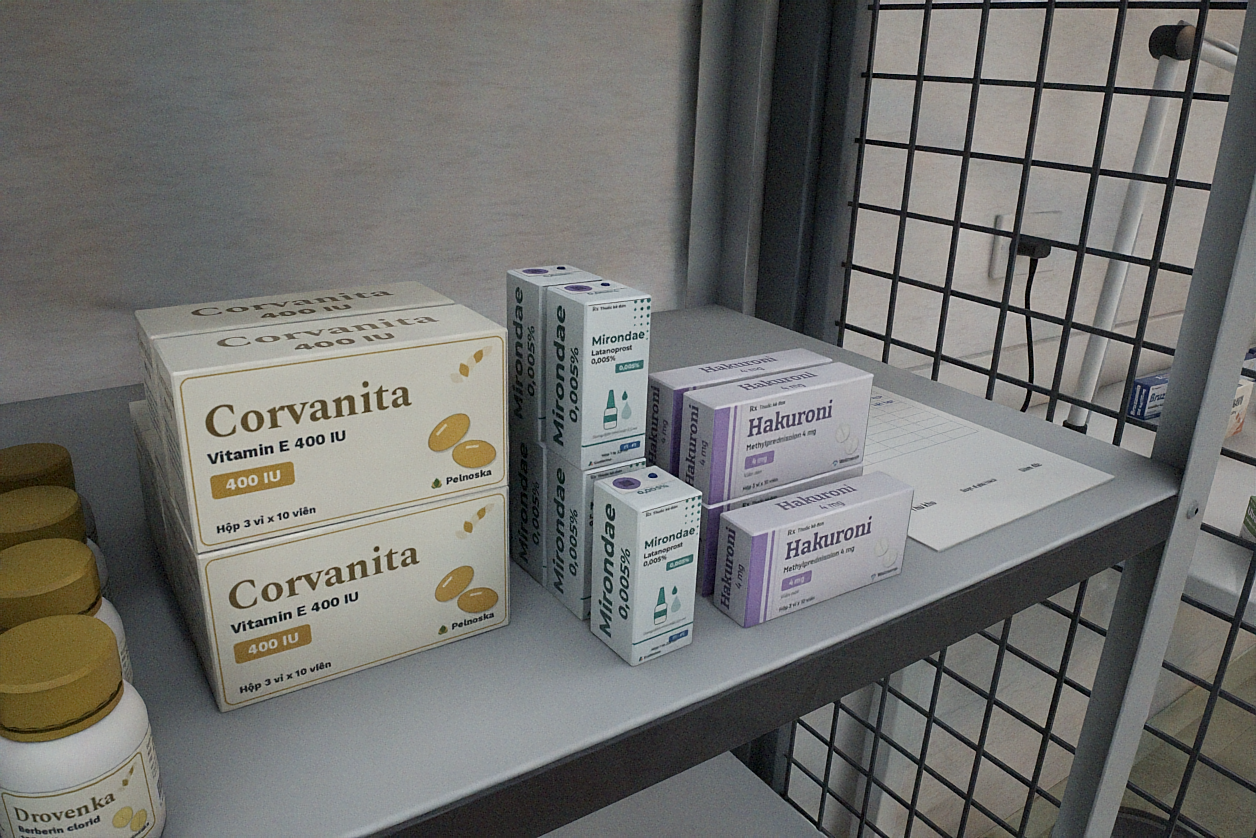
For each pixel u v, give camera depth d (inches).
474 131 25.56
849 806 34.71
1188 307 18.87
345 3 22.62
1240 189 17.63
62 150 20.13
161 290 22.24
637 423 12.80
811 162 30.00
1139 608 20.81
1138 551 17.96
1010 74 37.64
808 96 29.35
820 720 43.91
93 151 20.49
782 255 31.54
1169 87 29.43
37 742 7.99
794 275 31.23
